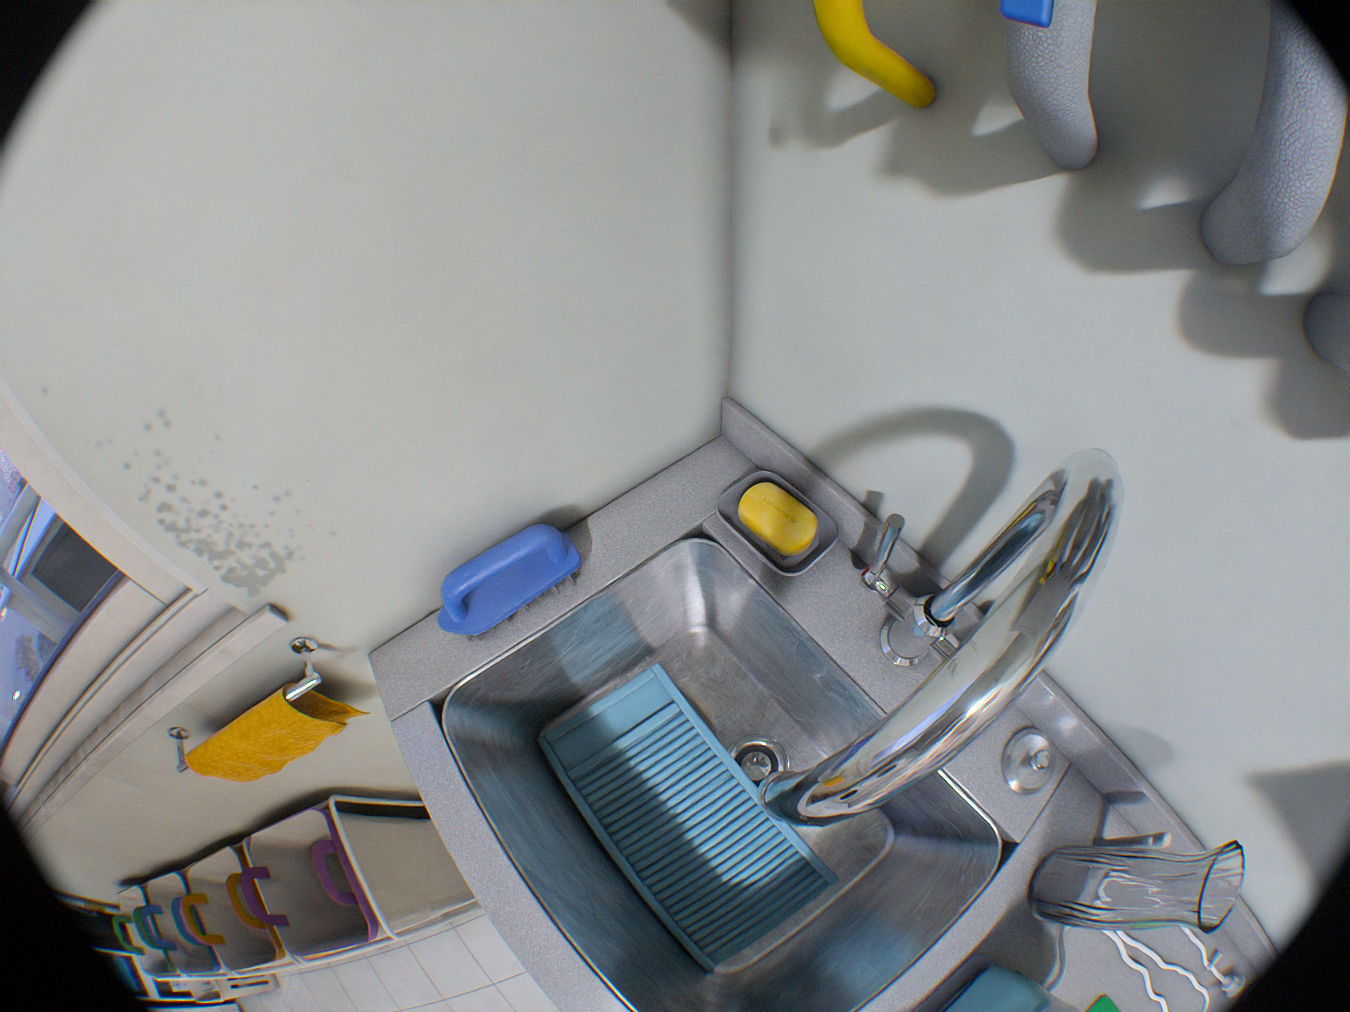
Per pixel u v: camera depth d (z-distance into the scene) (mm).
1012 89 91
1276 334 71
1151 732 195
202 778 264
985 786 283
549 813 399
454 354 281
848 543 449
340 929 362
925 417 304
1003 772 286
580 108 219
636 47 205
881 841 423
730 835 442
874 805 97
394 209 193
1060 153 114
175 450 159
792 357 397
